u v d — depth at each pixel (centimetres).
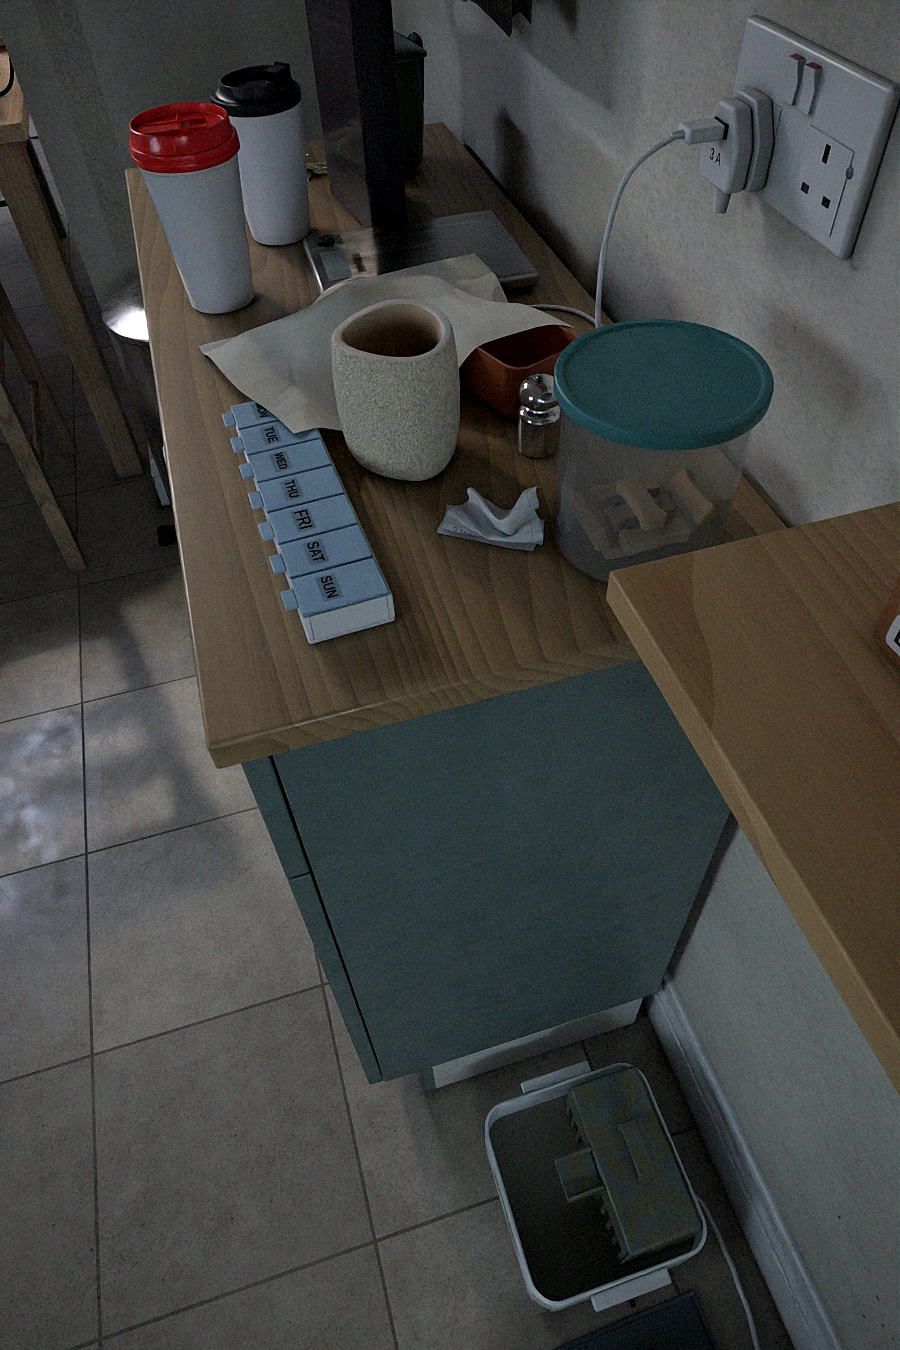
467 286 78.4
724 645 34.9
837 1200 81.9
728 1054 100.2
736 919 88.5
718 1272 102.6
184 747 154.8
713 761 32.4
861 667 33.9
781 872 29.3
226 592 56.6
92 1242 106.9
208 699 50.9
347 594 52.1
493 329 66.5
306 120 152.1
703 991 103.0
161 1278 104.3
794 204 51.9
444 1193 108.9
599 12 70.3
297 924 132.6
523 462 64.3
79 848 142.5
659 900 89.6
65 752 155.1
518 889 77.6
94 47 136.3
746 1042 94.0
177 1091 117.8
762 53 51.5
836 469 55.6
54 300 173.0
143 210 96.2
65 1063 120.7
